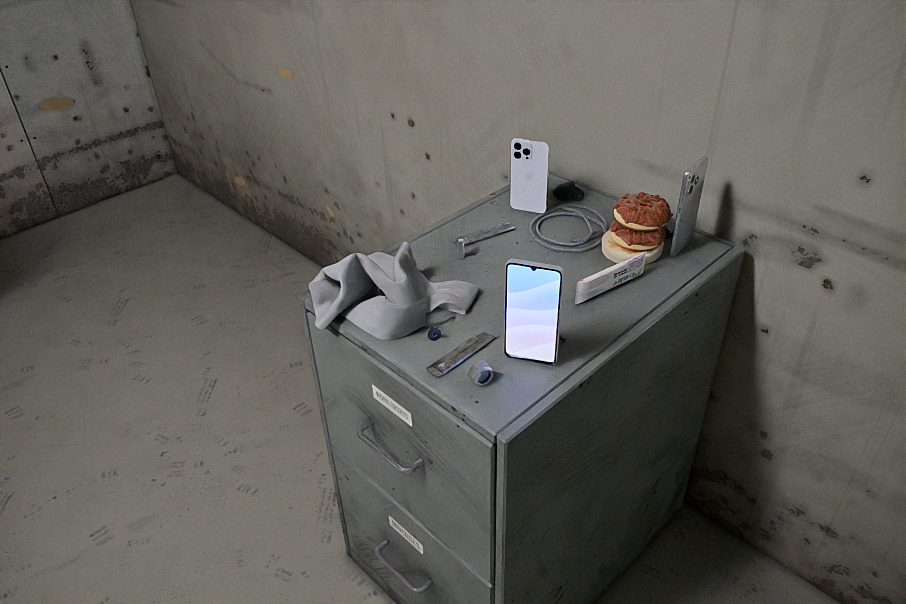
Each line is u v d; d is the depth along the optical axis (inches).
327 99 81.20
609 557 57.60
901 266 44.21
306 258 102.06
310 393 80.60
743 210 50.21
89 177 113.98
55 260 103.47
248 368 84.16
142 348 87.54
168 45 104.56
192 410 79.02
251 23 85.71
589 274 48.37
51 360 86.26
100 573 63.53
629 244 48.11
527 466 39.92
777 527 60.79
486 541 43.24
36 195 109.50
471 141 67.11
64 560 64.67
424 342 43.32
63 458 74.11
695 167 46.34
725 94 47.47
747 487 61.25
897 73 39.85
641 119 52.91
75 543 66.04
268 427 76.72
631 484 53.95
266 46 85.55
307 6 76.25
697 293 47.32
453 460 41.75
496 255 50.48
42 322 92.14
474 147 67.18
